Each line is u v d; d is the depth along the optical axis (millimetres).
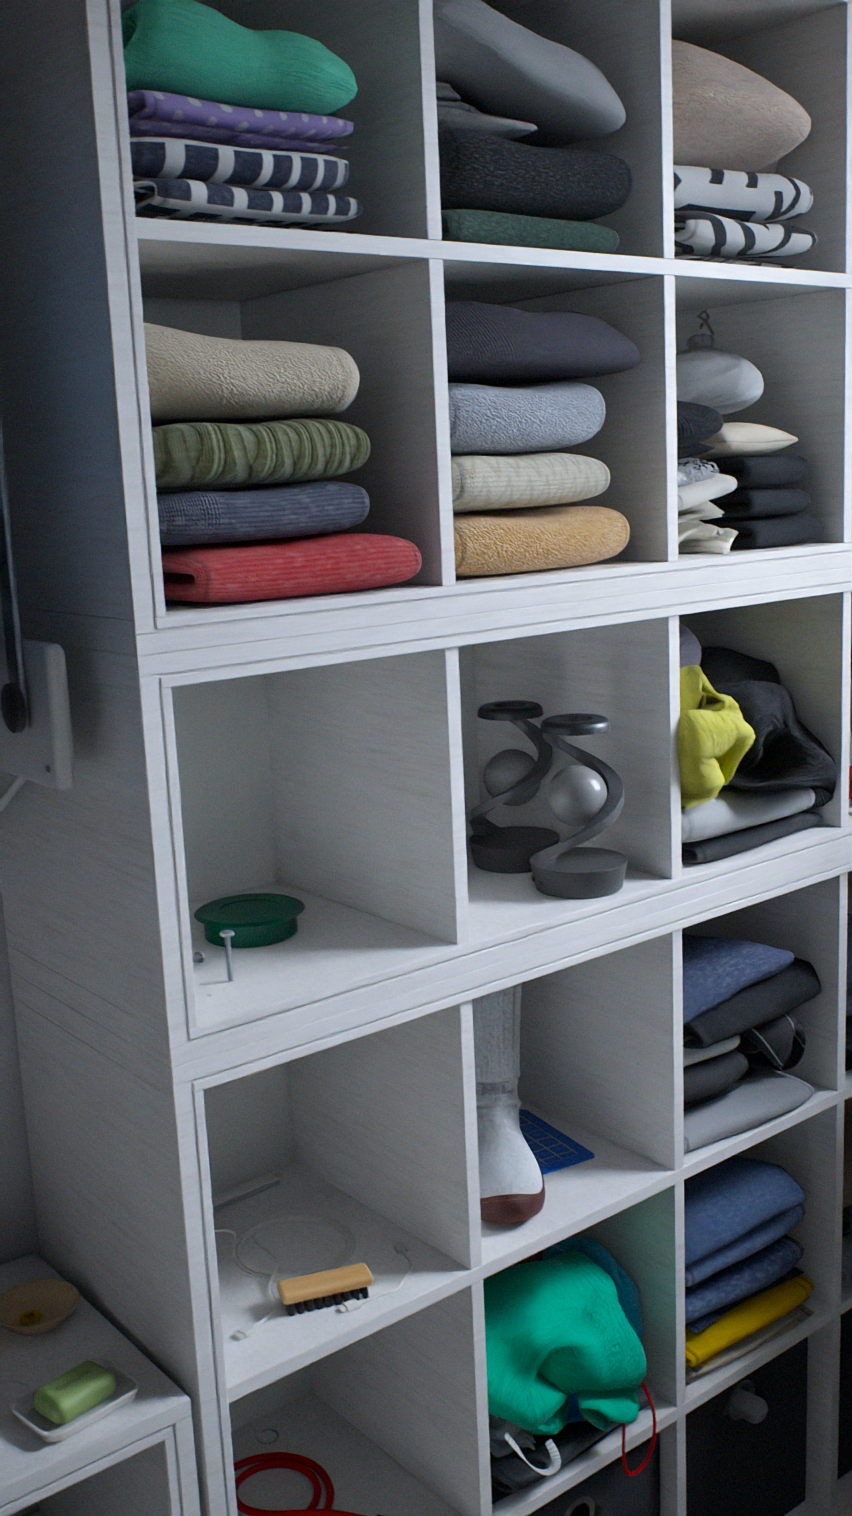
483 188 1506
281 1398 1982
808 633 2003
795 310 1938
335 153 1544
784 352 1963
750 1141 1969
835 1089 2088
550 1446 1789
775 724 1940
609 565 1709
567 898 1743
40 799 1520
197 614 1329
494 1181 1753
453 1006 1613
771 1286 2098
